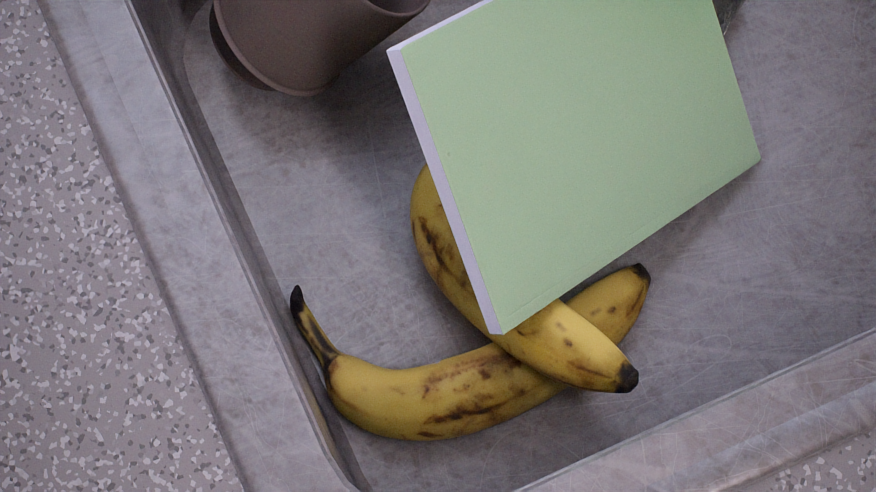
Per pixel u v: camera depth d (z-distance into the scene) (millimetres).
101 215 825
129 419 796
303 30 945
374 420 943
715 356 982
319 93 999
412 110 862
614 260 999
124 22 853
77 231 823
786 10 1047
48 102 842
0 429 794
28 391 800
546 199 907
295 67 967
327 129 1021
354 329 985
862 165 1017
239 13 961
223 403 794
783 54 1038
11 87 844
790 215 1008
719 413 797
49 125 839
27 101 842
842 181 1014
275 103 1026
